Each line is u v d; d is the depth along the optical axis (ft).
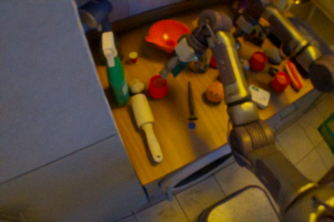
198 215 4.623
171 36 2.907
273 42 3.047
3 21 0.481
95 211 3.007
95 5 2.051
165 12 3.202
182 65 2.334
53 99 0.839
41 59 0.661
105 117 1.127
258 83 2.708
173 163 2.246
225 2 3.527
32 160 1.117
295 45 1.965
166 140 2.365
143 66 2.830
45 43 0.622
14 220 1.541
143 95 2.461
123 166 1.860
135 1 2.850
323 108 5.878
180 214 4.646
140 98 2.413
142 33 3.121
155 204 4.764
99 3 2.075
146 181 2.159
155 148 2.199
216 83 2.426
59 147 1.146
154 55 2.916
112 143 1.405
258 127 1.607
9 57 0.582
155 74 2.769
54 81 0.768
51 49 0.653
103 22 2.316
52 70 0.723
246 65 2.675
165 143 2.350
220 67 1.801
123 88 2.276
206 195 4.842
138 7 2.960
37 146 1.036
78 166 1.455
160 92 2.469
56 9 0.550
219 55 1.787
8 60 0.588
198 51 1.984
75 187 1.777
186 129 2.423
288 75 2.715
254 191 4.026
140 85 2.546
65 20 0.596
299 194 0.984
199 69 1.946
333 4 3.448
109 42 1.827
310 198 0.902
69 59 0.725
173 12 3.269
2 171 1.049
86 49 0.729
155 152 2.179
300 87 2.556
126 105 2.566
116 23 2.970
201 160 3.037
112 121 1.190
